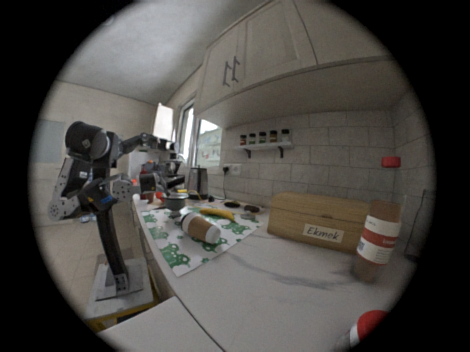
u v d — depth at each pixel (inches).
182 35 27.87
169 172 29.29
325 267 6.43
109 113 56.52
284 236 12.07
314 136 19.09
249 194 29.54
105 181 7.45
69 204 5.21
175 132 66.19
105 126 56.55
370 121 11.57
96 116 49.26
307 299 4.17
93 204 7.38
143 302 11.24
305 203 10.73
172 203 14.98
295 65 9.79
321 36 6.65
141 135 21.62
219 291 5.20
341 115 15.04
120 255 14.19
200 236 9.98
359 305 2.64
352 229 7.38
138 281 14.75
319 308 3.41
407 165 6.79
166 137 63.02
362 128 12.79
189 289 5.03
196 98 24.49
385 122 9.72
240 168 30.95
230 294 5.03
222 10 18.70
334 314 2.79
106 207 7.91
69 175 5.74
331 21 5.08
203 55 40.76
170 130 64.26
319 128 18.25
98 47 18.64
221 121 29.11
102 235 11.60
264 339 2.46
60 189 4.95
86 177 7.60
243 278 6.37
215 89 19.89
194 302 4.23
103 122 54.61
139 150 75.49
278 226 12.63
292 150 22.33
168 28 23.21
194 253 8.61
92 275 19.69
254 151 28.44
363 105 10.95
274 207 13.05
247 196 28.83
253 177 28.77
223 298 4.72
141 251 42.67
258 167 27.83
